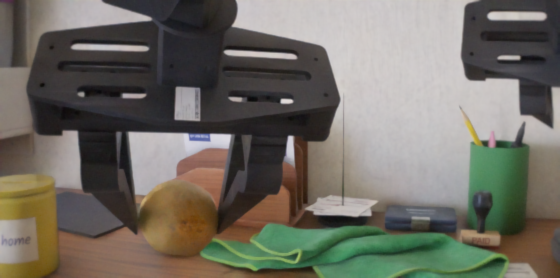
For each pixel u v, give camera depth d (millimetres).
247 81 244
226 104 232
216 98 233
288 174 684
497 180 605
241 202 290
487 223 616
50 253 495
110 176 246
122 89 228
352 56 741
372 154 747
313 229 601
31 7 896
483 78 329
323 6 745
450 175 718
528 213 691
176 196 297
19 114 870
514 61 316
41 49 232
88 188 246
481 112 697
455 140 711
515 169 600
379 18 724
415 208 685
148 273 513
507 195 604
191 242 296
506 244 577
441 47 704
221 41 221
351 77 745
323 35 750
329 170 768
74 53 234
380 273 494
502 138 692
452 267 503
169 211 292
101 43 245
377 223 681
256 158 262
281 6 763
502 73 304
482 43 315
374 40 730
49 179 514
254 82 245
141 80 231
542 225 641
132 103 221
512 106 684
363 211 659
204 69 229
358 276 497
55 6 879
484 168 614
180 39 215
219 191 677
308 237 575
